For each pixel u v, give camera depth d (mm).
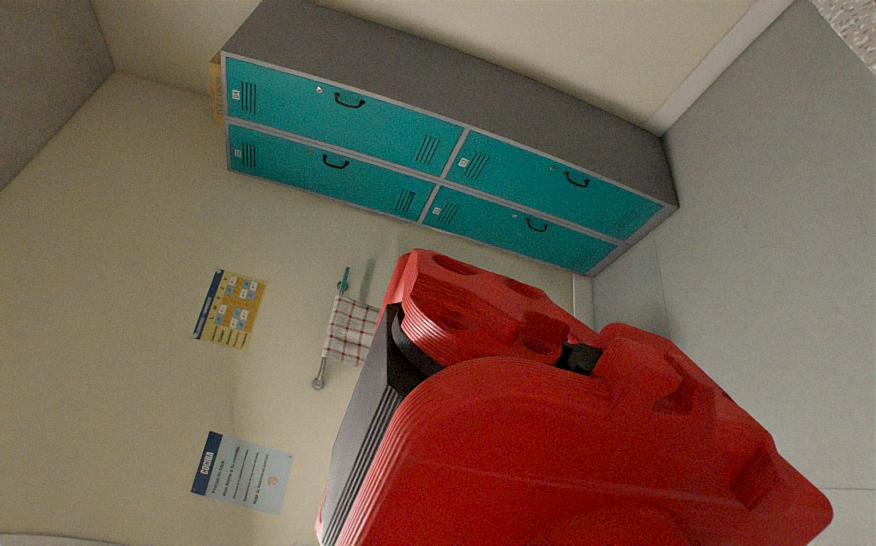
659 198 1643
